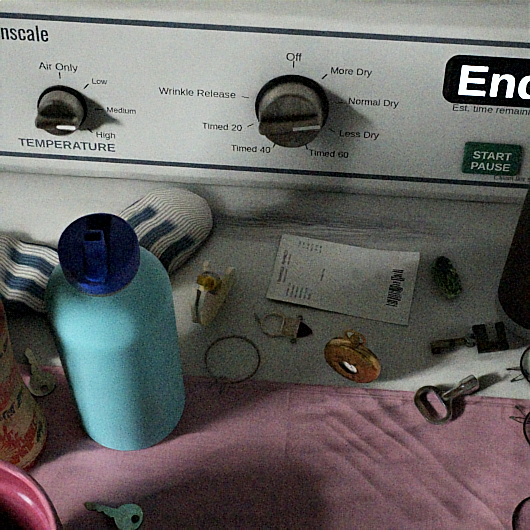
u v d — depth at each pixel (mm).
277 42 987
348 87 1009
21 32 1000
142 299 801
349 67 997
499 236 1057
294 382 975
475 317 1010
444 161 1048
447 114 1018
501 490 921
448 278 1013
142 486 923
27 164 1085
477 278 1032
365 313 1011
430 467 932
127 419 890
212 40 991
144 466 932
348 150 1049
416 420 955
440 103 1012
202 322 980
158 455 937
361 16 974
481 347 984
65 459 935
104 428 908
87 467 932
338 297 1018
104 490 921
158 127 1048
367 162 1055
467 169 1047
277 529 903
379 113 1023
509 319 992
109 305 790
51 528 772
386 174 1061
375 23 972
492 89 999
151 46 999
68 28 994
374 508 913
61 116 1020
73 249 770
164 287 818
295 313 1012
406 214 1071
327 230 1061
